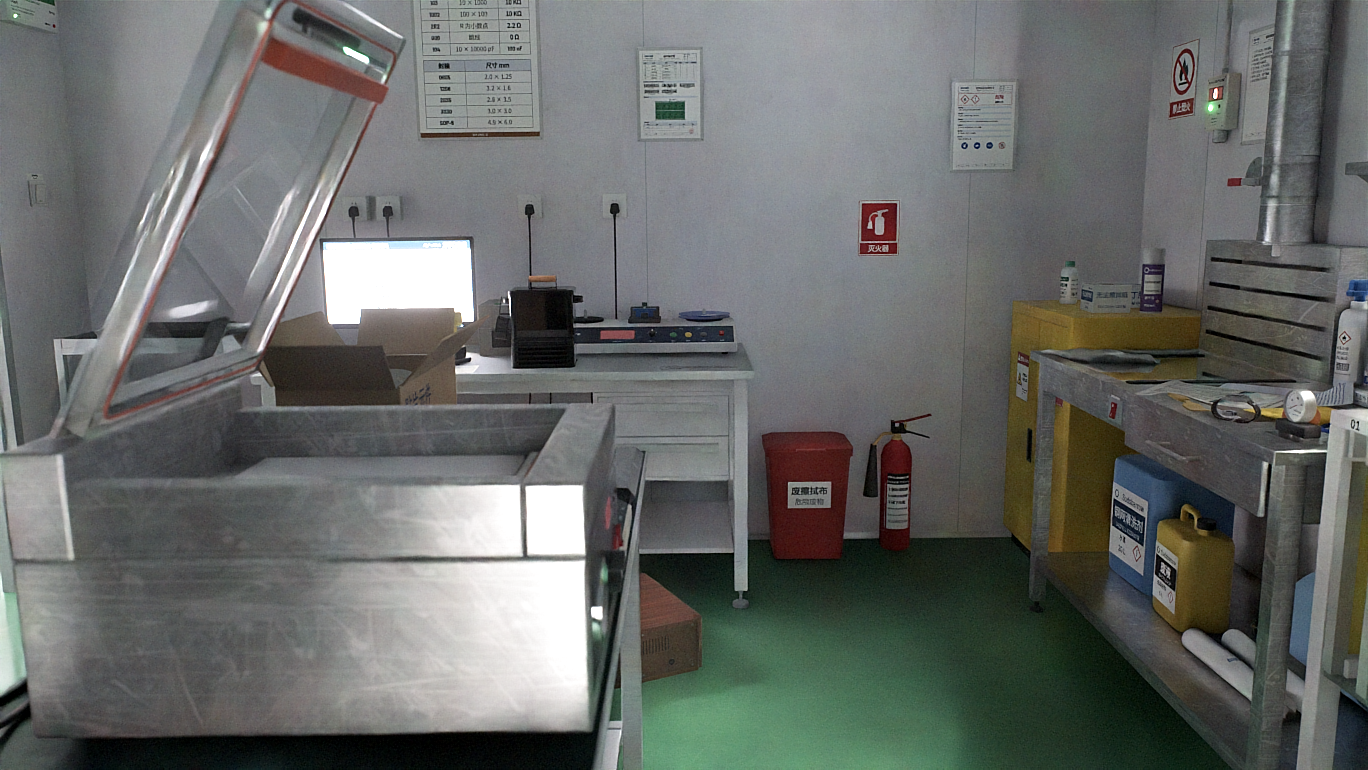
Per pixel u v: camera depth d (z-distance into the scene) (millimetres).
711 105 3589
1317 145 2568
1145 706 2531
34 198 3397
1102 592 2796
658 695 2618
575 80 3576
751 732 2428
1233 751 1980
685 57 3554
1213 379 2593
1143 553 2763
